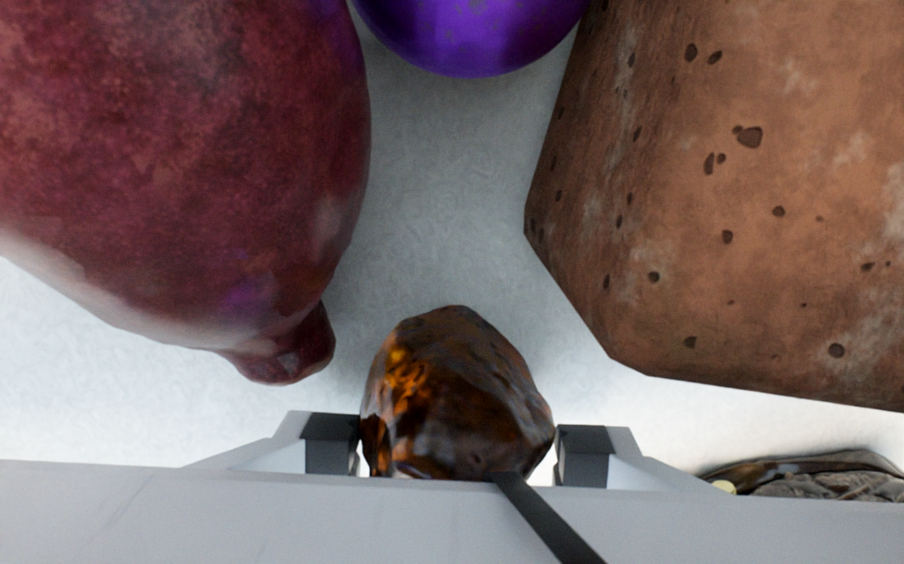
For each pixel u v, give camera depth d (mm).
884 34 103
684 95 109
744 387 124
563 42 162
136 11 82
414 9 120
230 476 118
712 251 110
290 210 107
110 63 83
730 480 203
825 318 117
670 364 117
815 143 107
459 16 119
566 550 85
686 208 109
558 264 141
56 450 178
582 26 151
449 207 171
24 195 91
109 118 86
